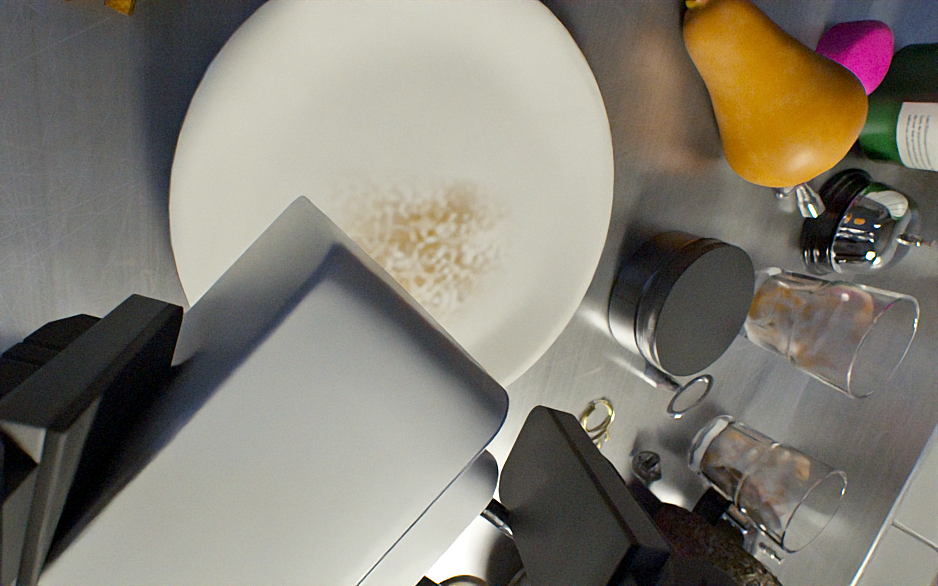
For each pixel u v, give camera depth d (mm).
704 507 462
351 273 57
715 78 264
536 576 83
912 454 415
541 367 310
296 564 63
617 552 68
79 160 171
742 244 359
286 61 175
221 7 174
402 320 60
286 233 97
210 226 180
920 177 410
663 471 420
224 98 167
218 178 177
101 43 163
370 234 216
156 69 172
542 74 222
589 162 248
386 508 65
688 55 276
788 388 471
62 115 165
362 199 210
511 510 97
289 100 182
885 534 438
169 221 172
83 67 163
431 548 83
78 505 59
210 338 75
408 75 200
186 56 175
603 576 69
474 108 218
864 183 375
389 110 202
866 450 442
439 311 247
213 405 54
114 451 67
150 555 56
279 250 87
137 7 164
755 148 272
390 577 82
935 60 332
